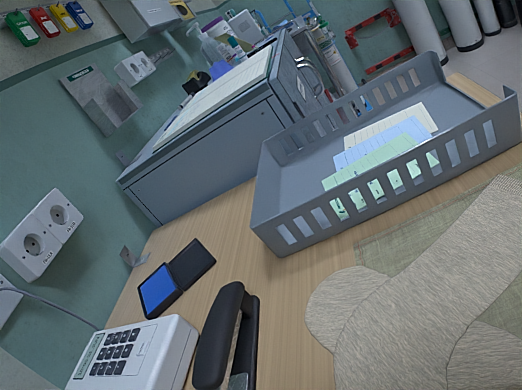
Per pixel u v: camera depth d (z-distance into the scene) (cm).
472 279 24.1
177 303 48.8
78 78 77.4
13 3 65.9
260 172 52.4
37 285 49.5
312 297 34.2
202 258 54.4
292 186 54.9
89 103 74.4
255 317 36.0
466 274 24.8
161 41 131.4
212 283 47.6
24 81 62.8
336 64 223.2
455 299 23.8
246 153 68.0
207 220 65.5
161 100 112.0
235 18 142.7
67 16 77.7
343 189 35.9
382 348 24.6
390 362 23.2
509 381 15.8
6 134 54.8
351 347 26.5
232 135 66.1
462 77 48.8
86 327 54.2
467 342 20.5
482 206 28.7
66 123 70.1
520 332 18.5
